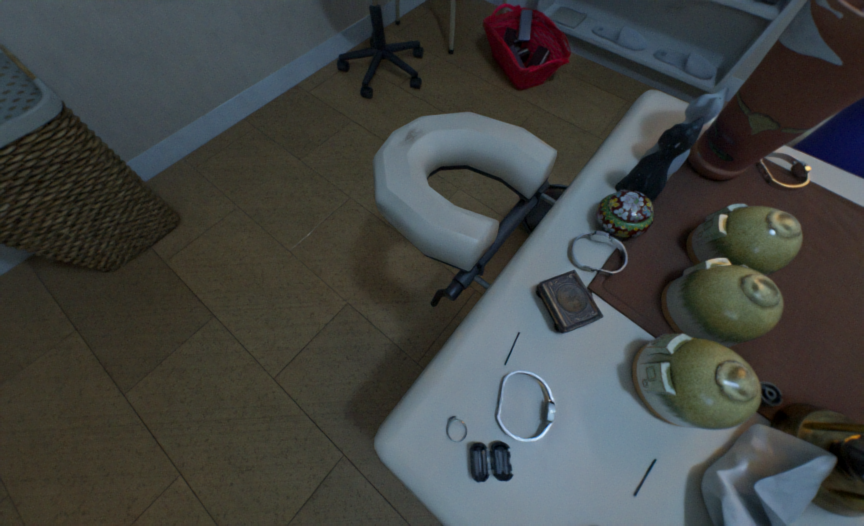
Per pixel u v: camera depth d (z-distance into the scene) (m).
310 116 1.370
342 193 1.186
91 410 0.860
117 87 1.002
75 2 0.843
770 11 1.063
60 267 1.049
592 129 1.337
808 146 1.191
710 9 1.247
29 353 0.927
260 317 0.975
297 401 0.871
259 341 0.943
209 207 1.157
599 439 0.295
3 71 0.783
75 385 0.888
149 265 1.053
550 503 0.273
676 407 0.269
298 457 0.813
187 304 0.993
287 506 0.768
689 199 0.412
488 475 0.277
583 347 0.332
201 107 1.220
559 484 0.279
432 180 1.214
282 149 1.284
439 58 1.552
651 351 0.300
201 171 1.233
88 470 0.800
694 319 0.308
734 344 0.306
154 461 0.808
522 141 0.465
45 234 0.819
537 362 0.325
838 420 0.281
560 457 0.288
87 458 0.811
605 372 0.321
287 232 1.111
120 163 0.878
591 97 1.427
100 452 0.817
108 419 0.851
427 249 0.425
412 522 0.754
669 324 0.338
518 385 0.315
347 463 0.807
